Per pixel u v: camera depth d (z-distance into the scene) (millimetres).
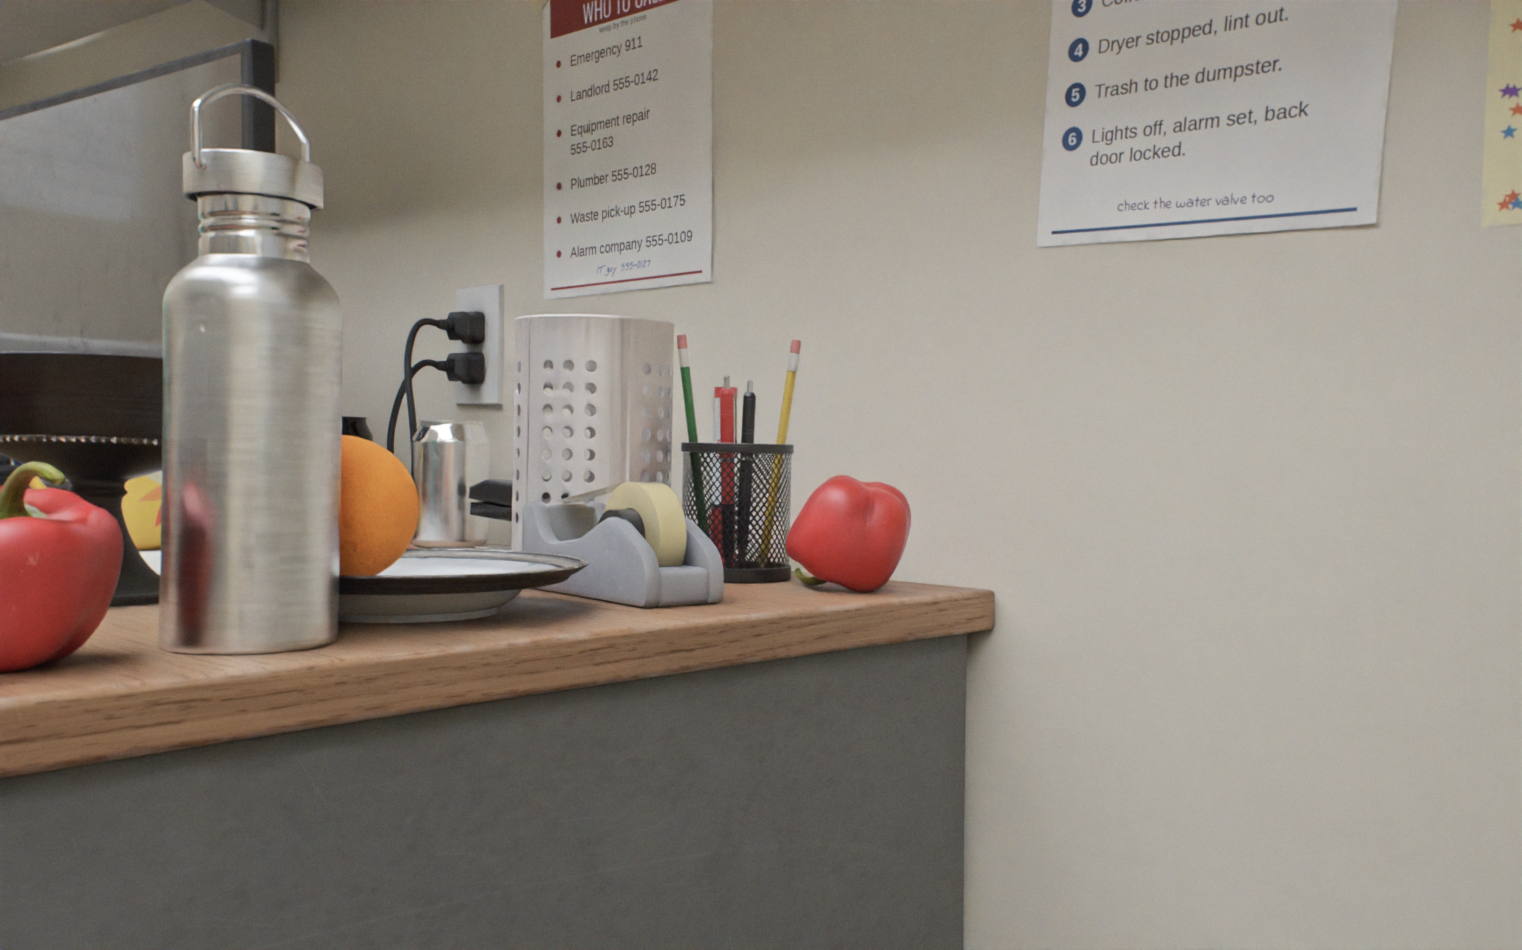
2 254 1551
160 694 559
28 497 599
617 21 1259
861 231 1078
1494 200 793
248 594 624
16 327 1531
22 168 1518
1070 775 958
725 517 1006
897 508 938
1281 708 865
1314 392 853
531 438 1000
